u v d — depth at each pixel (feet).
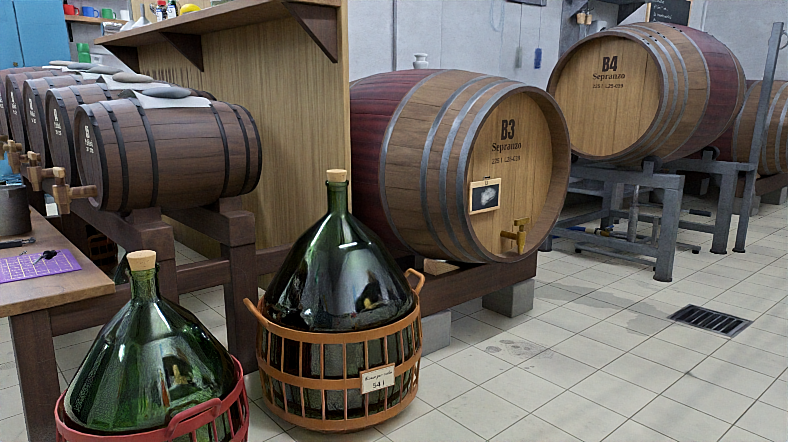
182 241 9.939
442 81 5.575
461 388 5.098
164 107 4.608
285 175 6.651
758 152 9.100
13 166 6.277
